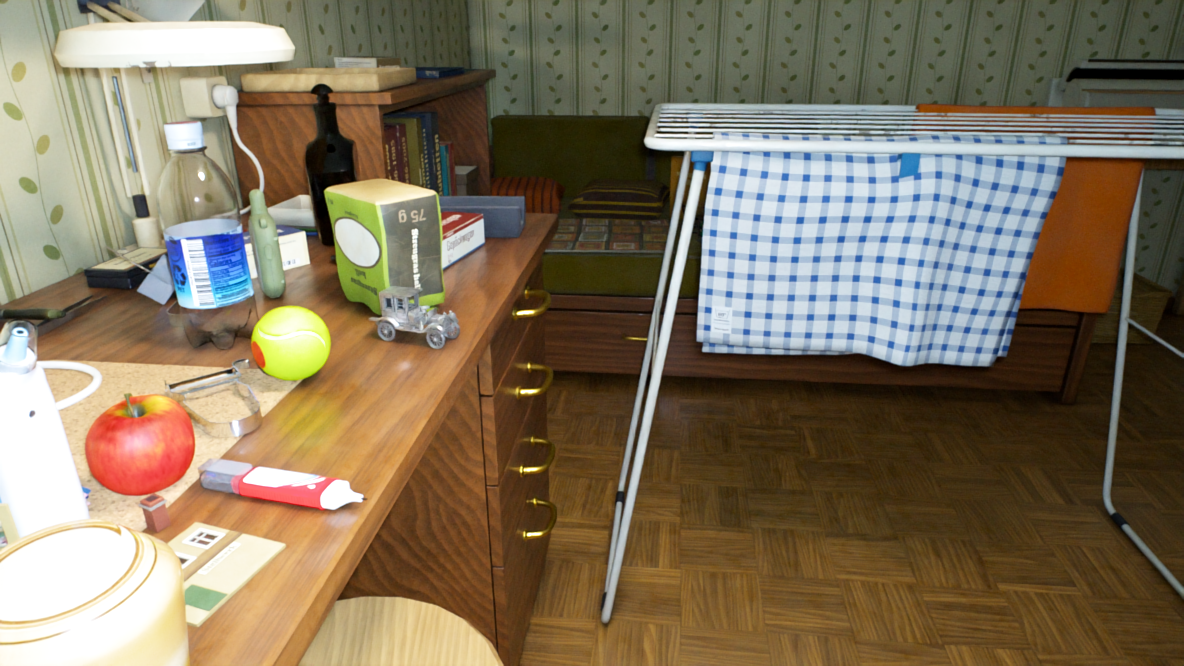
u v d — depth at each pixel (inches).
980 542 64.17
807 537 65.02
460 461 40.33
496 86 114.66
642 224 97.55
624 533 51.12
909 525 66.47
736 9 107.00
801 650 53.17
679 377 94.97
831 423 83.73
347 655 29.94
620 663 52.20
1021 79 106.29
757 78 110.16
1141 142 39.93
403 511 42.01
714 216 41.84
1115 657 52.19
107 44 23.41
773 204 40.73
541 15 110.14
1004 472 74.26
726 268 42.79
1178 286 114.64
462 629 31.13
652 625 55.53
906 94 108.74
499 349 39.73
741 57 109.32
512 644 46.20
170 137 27.03
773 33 107.65
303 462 21.89
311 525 19.10
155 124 44.92
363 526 19.46
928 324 41.74
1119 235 56.32
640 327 90.17
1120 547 63.33
